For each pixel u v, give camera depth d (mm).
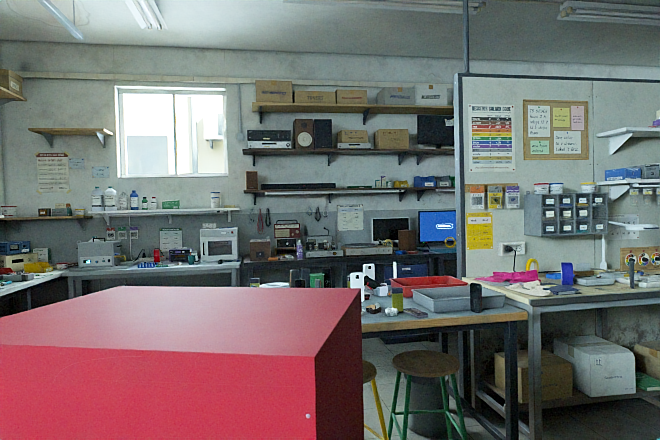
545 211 2554
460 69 4581
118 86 3994
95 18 3428
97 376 640
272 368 589
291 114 4268
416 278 2434
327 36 3901
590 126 2662
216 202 4017
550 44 4234
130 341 669
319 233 4338
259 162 4220
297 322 758
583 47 4339
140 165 7452
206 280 4148
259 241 3609
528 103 2574
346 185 4380
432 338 3861
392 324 1721
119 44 3963
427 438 2252
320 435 605
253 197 4215
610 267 2704
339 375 759
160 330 728
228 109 4158
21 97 3606
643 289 2040
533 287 2090
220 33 3776
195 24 3583
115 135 3980
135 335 702
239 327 734
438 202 4562
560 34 3991
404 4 3154
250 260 3599
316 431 583
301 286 2055
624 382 2220
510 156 2566
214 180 4146
